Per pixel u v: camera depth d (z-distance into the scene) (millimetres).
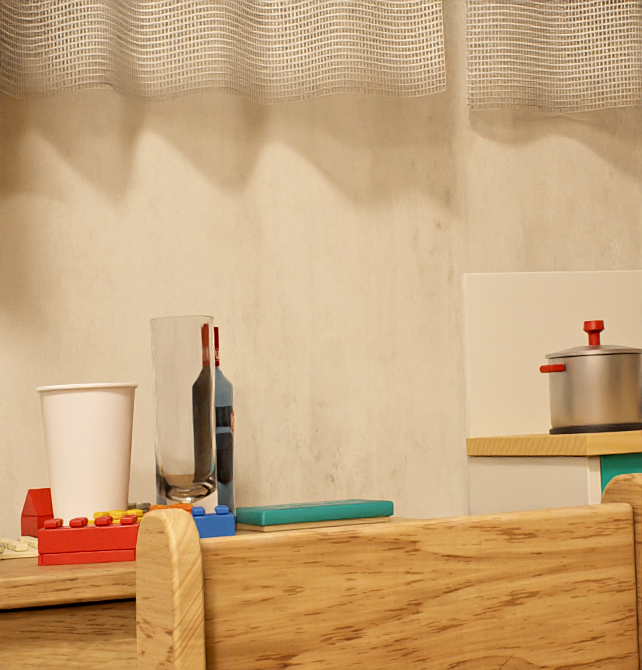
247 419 1635
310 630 766
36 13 1551
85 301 1582
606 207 1793
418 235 1711
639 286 1774
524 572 827
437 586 802
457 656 805
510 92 1757
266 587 756
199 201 1628
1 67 1506
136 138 1608
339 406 1670
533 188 1762
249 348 1639
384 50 1626
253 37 1619
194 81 1566
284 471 1646
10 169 1562
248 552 753
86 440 1351
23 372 1558
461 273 1727
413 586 795
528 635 827
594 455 1455
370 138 1697
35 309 1564
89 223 1587
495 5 1719
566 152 1778
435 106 1725
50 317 1569
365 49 1608
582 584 845
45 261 1570
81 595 1150
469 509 1700
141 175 1608
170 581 721
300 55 1621
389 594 788
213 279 1629
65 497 1358
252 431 1636
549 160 1770
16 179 1564
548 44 1755
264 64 1629
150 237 1608
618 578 856
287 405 1651
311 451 1657
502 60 1720
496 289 1715
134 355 1597
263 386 1642
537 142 1766
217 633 743
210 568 743
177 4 1580
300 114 1670
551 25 1779
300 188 1667
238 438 1631
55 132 1579
